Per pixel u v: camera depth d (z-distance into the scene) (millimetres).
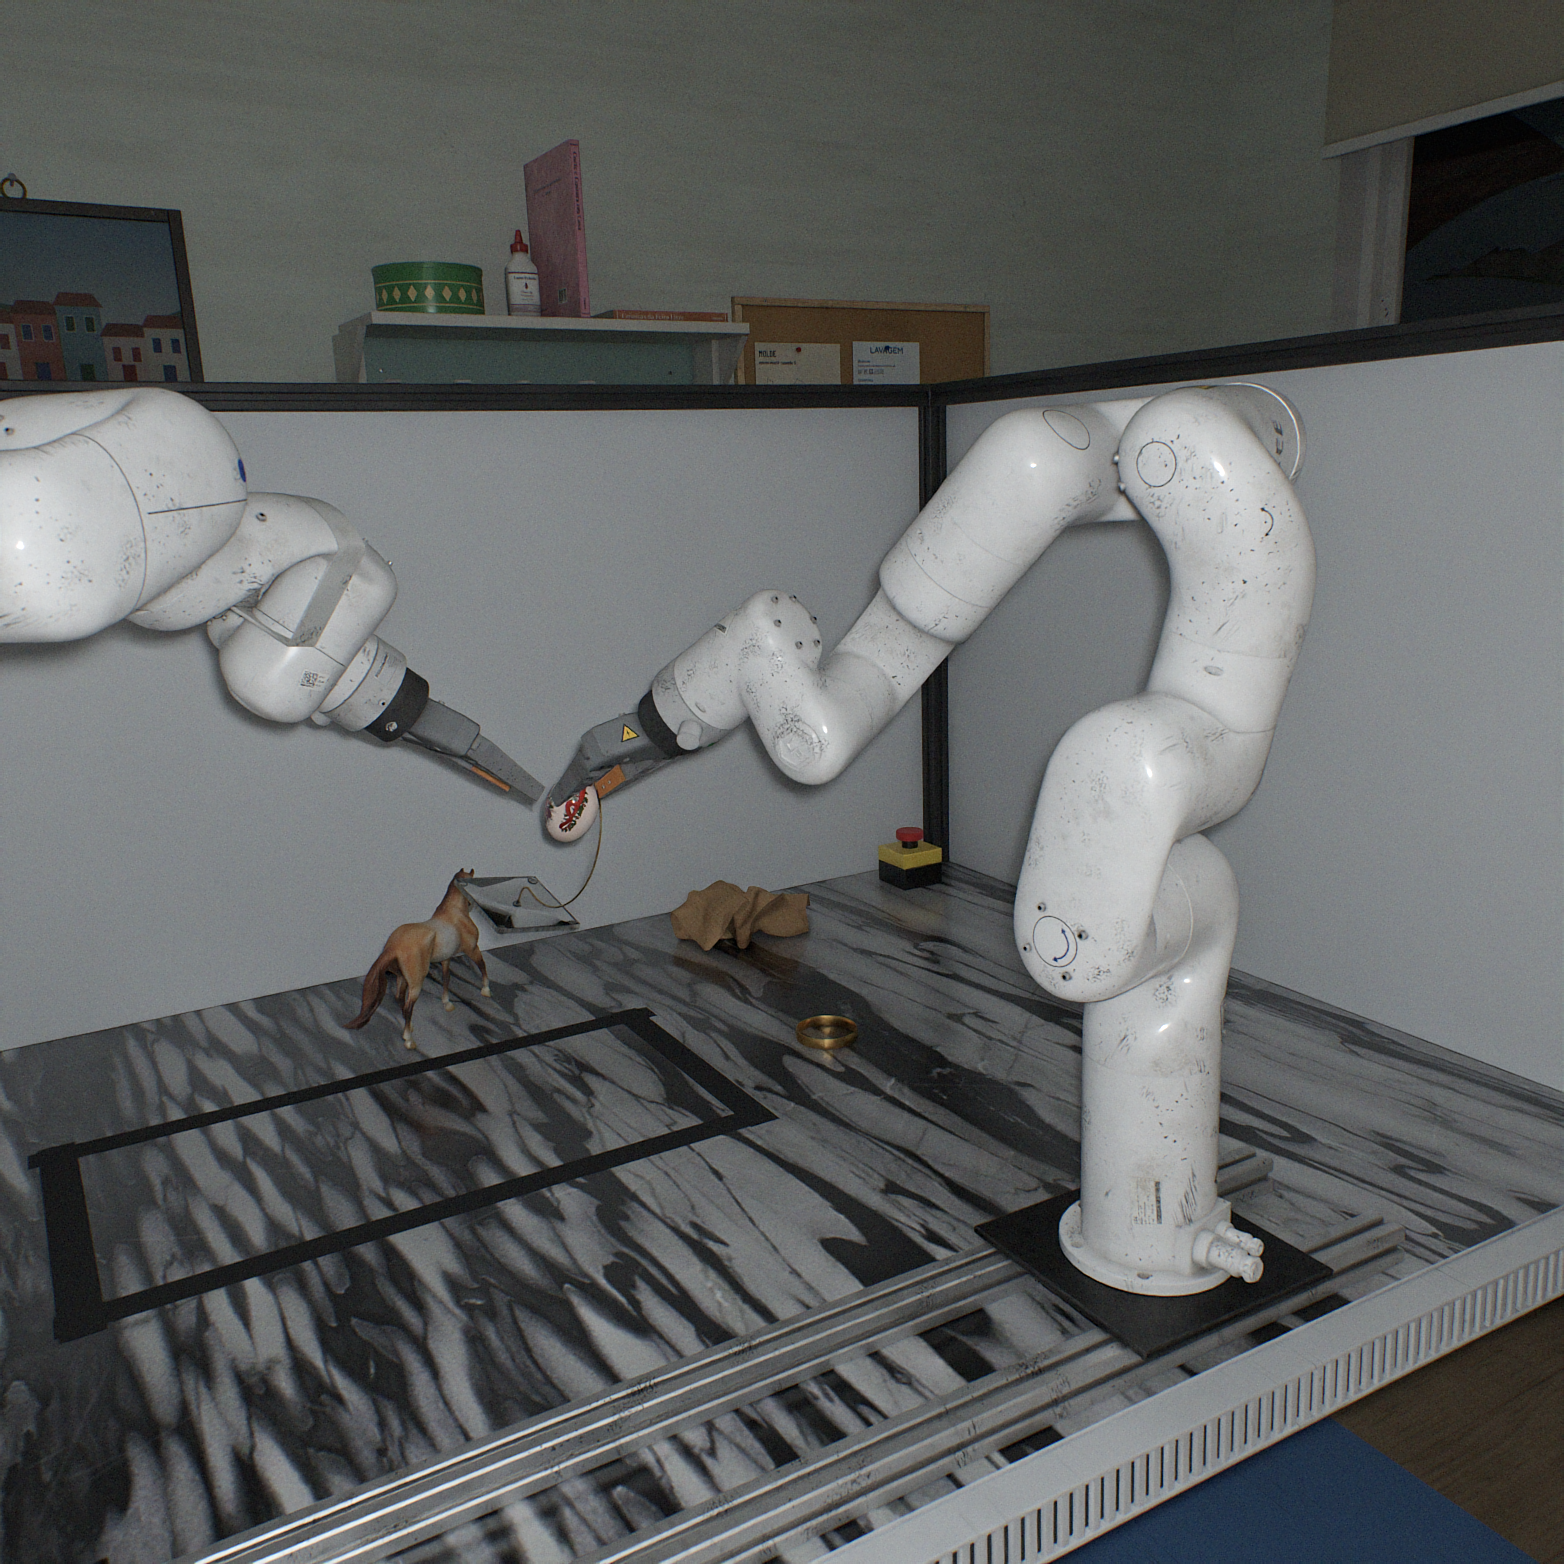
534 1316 1009
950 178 2725
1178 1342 903
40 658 1481
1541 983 1306
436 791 1722
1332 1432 1574
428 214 2230
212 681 1569
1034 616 1862
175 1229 1149
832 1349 939
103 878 1550
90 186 1989
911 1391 914
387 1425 902
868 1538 797
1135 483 822
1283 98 2946
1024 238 2842
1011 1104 1311
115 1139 1312
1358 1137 1230
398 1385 940
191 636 1550
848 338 2655
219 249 2085
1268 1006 1523
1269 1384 916
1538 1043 1318
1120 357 3032
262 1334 1003
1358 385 1384
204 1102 1382
